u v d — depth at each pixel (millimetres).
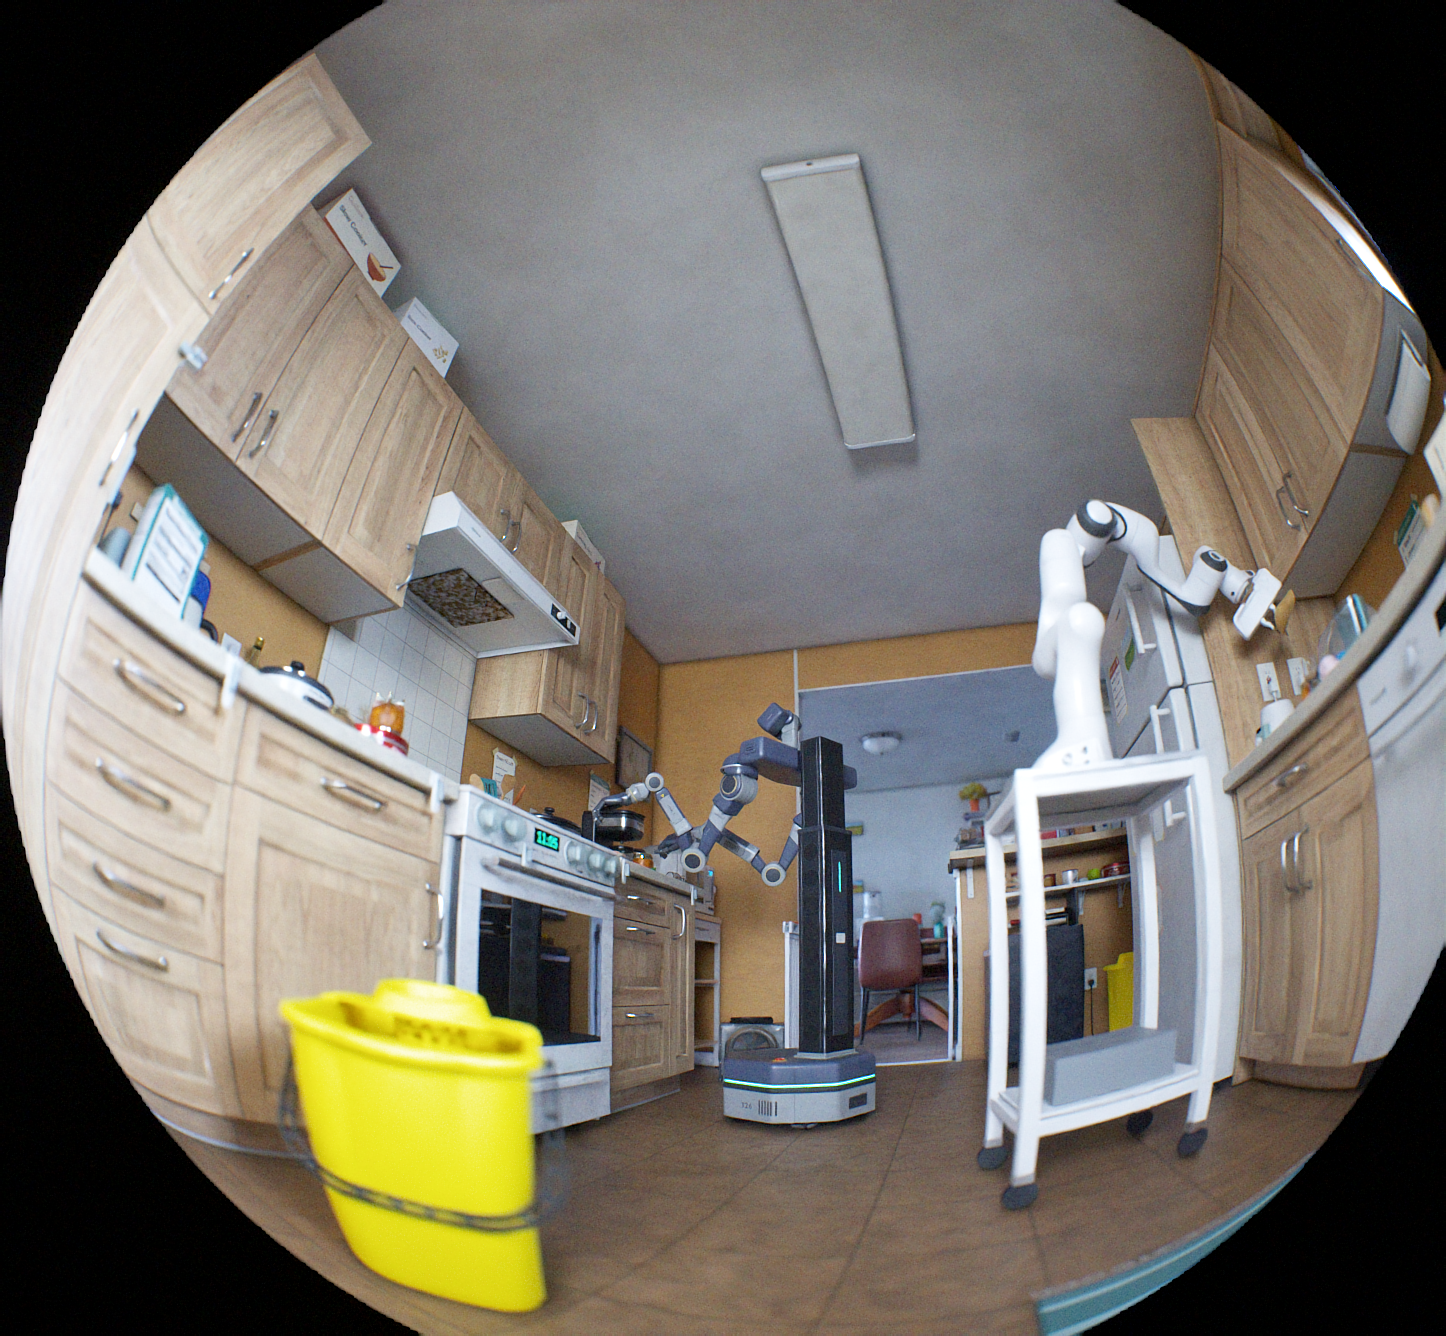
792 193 1604
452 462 2010
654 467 2812
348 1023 821
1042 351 2153
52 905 338
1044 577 1568
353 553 1563
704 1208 1051
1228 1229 295
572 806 3203
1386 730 716
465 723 2479
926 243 1798
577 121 1384
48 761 437
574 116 1365
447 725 2370
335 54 774
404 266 1770
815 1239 861
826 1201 1090
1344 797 886
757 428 2609
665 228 1777
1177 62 775
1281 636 1621
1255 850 1341
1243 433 1621
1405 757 638
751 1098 1896
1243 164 874
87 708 558
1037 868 1141
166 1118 383
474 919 1393
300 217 1182
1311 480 1256
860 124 1418
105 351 489
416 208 1565
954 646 4031
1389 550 1161
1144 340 2011
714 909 3772
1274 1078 974
